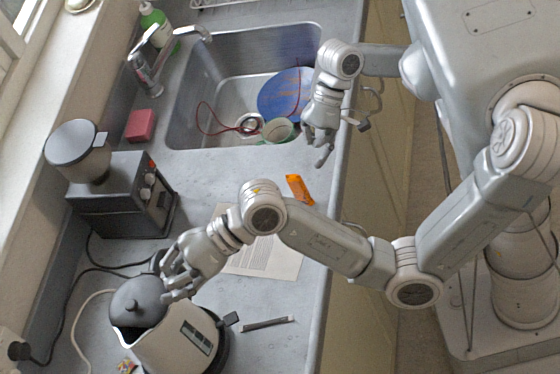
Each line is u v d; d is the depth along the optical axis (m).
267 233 1.123
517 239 1.632
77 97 1.745
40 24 1.786
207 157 1.764
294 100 2.004
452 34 1.101
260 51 2.038
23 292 1.540
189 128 1.965
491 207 1.071
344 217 1.708
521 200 1.050
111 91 1.871
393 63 1.508
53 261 1.612
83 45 1.749
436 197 2.577
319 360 1.414
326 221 1.173
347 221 1.682
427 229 1.174
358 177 1.883
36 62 1.767
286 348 1.422
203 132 2.012
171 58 2.008
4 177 1.572
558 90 1.038
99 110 1.828
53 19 1.834
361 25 1.858
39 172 1.572
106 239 1.715
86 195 1.564
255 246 1.576
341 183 1.614
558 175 1.009
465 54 1.072
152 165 1.604
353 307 1.785
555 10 1.064
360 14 1.879
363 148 1.946
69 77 1.697
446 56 1.089
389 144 2.269
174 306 1.313
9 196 1.534
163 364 1.354
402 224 2.374
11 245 1.511
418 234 1.199
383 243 1.218
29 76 1.740
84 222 1.724
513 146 0.998
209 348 1.404
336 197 1.584
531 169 1.002
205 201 1.689
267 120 1.972
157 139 1.849
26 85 1.729
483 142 1.110
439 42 1.109
